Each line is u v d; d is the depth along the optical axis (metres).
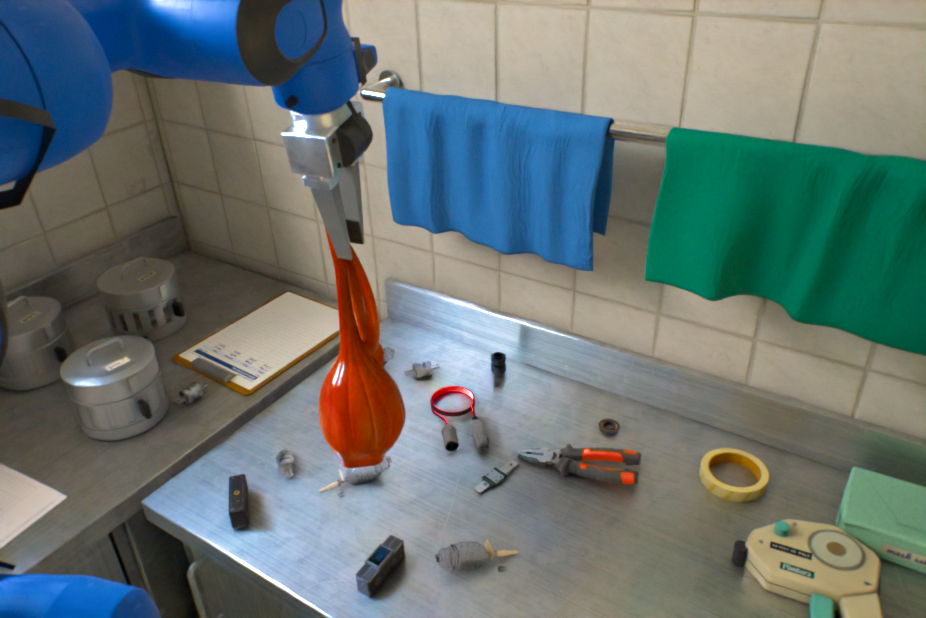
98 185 1.732
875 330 0.977
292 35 0.652
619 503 1.144
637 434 1.271
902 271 0.927
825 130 0.995
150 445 1.311
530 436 1.279
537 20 1.149
